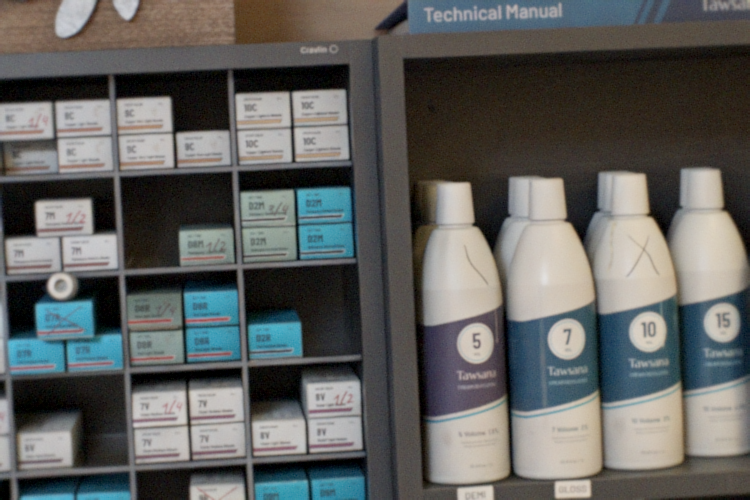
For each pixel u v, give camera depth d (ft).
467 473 5.502
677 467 5.639
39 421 5.922
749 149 6.475
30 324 6.057
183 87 6.293
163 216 6.308
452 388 5.494
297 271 6.357
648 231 5.628
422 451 5.603
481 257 5.523
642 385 5.593
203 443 5.688
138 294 5.665
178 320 5.617
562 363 5.491
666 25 5.448
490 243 6.411
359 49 5.553
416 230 6.096
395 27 6.062
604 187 5.962
